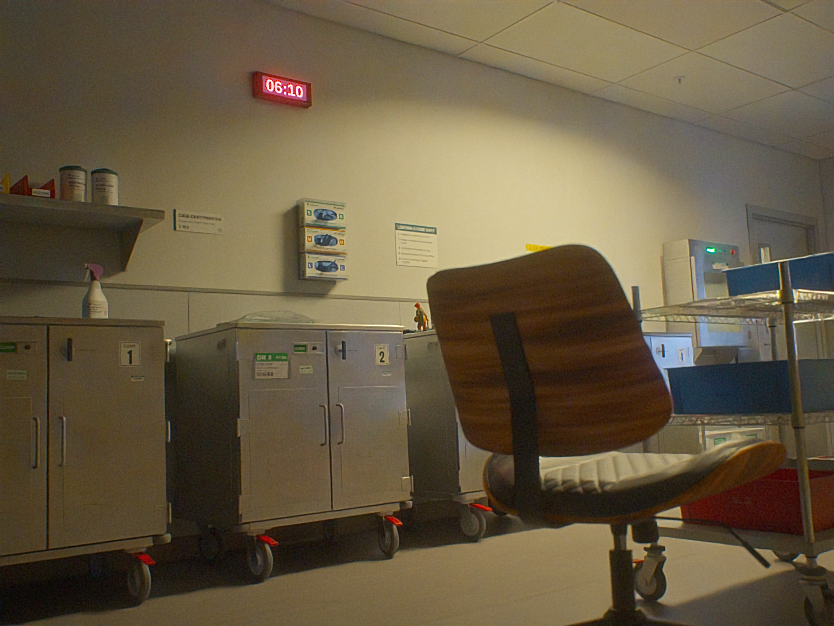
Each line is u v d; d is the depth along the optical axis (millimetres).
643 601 2571
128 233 3585
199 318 3820
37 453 2643
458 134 4948
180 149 3858
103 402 2829
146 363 2936
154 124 3794
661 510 1510
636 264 5856
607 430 1504
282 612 2637
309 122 4311
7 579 3215
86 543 2746
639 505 1532
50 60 3542
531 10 4452
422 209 4711
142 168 3736
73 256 3509
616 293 1450
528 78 5383
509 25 4620
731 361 6446
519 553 3448
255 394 3178
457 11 4425
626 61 5197
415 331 4141
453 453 3793
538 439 1612
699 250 5966
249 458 3134
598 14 4521
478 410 1713
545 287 1505
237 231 3989
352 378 3457
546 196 5361
